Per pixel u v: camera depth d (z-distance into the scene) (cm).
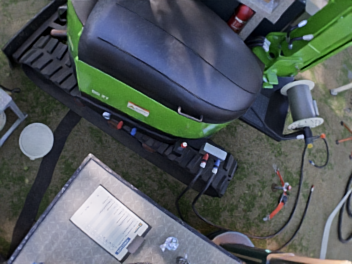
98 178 120.0
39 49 186.3
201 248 122.6
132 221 118.0
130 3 107.8
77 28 119.1
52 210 110.9
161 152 189.9
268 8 114.1
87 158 120.0
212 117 132.0
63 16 225.7
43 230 107.4
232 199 237.8
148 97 129.8
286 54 179.9
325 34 144.8
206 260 121.5
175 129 153.7
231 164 203.1
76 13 110.2
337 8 127.8
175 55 114.3
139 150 224.1
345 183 280.7
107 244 112.4
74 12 114.4
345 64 344.8
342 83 328.1
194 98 122.8
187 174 228.1
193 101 123.7
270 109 210.1
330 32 142.0
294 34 168.8
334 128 297.9
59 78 182.1
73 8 114.2
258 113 205.3
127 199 120.7
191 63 116.9
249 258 154.5
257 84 145.0
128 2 107.7
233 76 128.3
